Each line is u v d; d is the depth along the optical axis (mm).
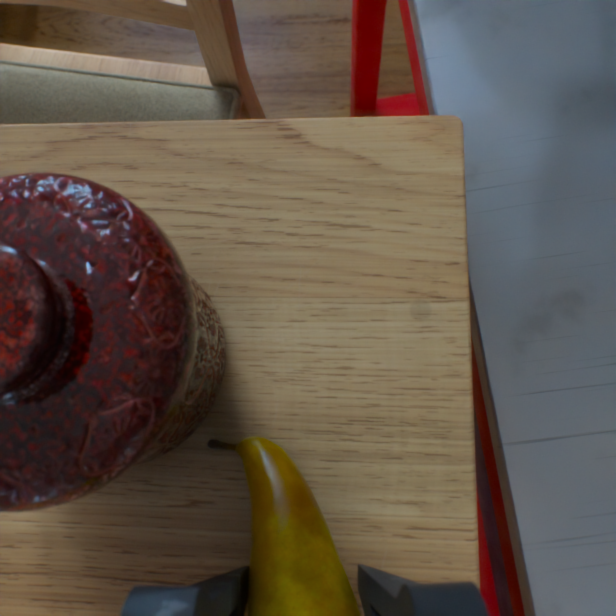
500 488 298
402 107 843
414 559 229
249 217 265
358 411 243
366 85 769
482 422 317
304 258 259
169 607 143
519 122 314
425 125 266
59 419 160
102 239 170
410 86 1088
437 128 266
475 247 302
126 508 243
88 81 633
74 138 281
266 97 1110
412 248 255
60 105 628
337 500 236
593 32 321
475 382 321
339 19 1130
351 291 254
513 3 329
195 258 263
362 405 243
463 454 236
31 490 160
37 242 171
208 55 585
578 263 296
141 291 167
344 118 271
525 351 289
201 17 537
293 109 1100
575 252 297
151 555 239
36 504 162
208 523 239
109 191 180
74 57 667
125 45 1161
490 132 315
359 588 210
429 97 329
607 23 321
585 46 320
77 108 626
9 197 176
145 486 244
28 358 146
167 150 275
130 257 169
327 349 249
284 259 259
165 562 237
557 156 309
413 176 262
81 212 173
